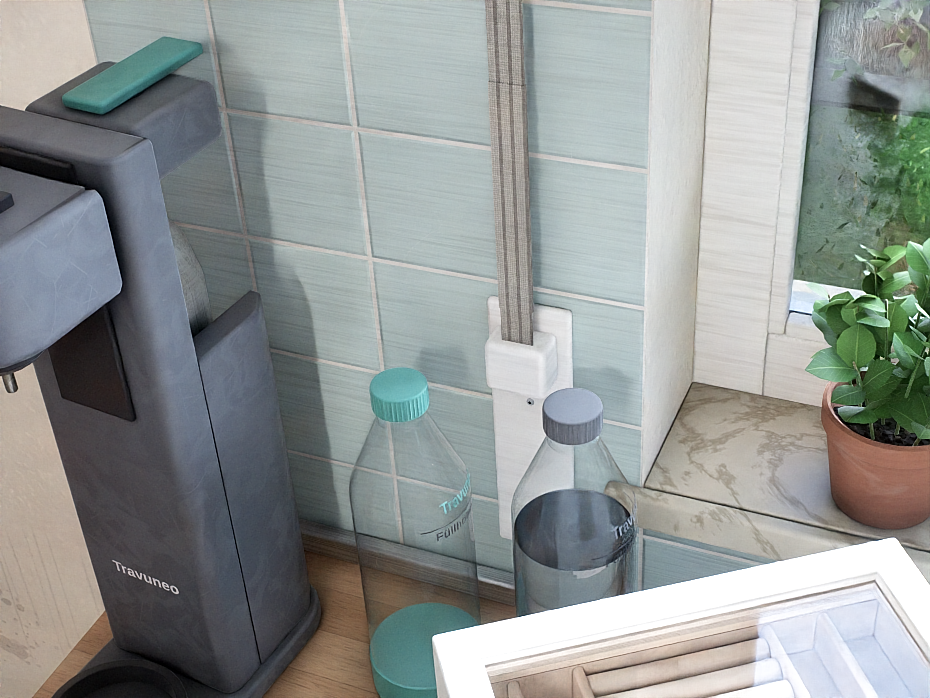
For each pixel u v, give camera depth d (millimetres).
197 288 886
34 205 732
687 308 1015
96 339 830
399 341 999
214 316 1060
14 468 1281
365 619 1083
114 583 991
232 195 983
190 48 845
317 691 1027
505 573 1085
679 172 910
